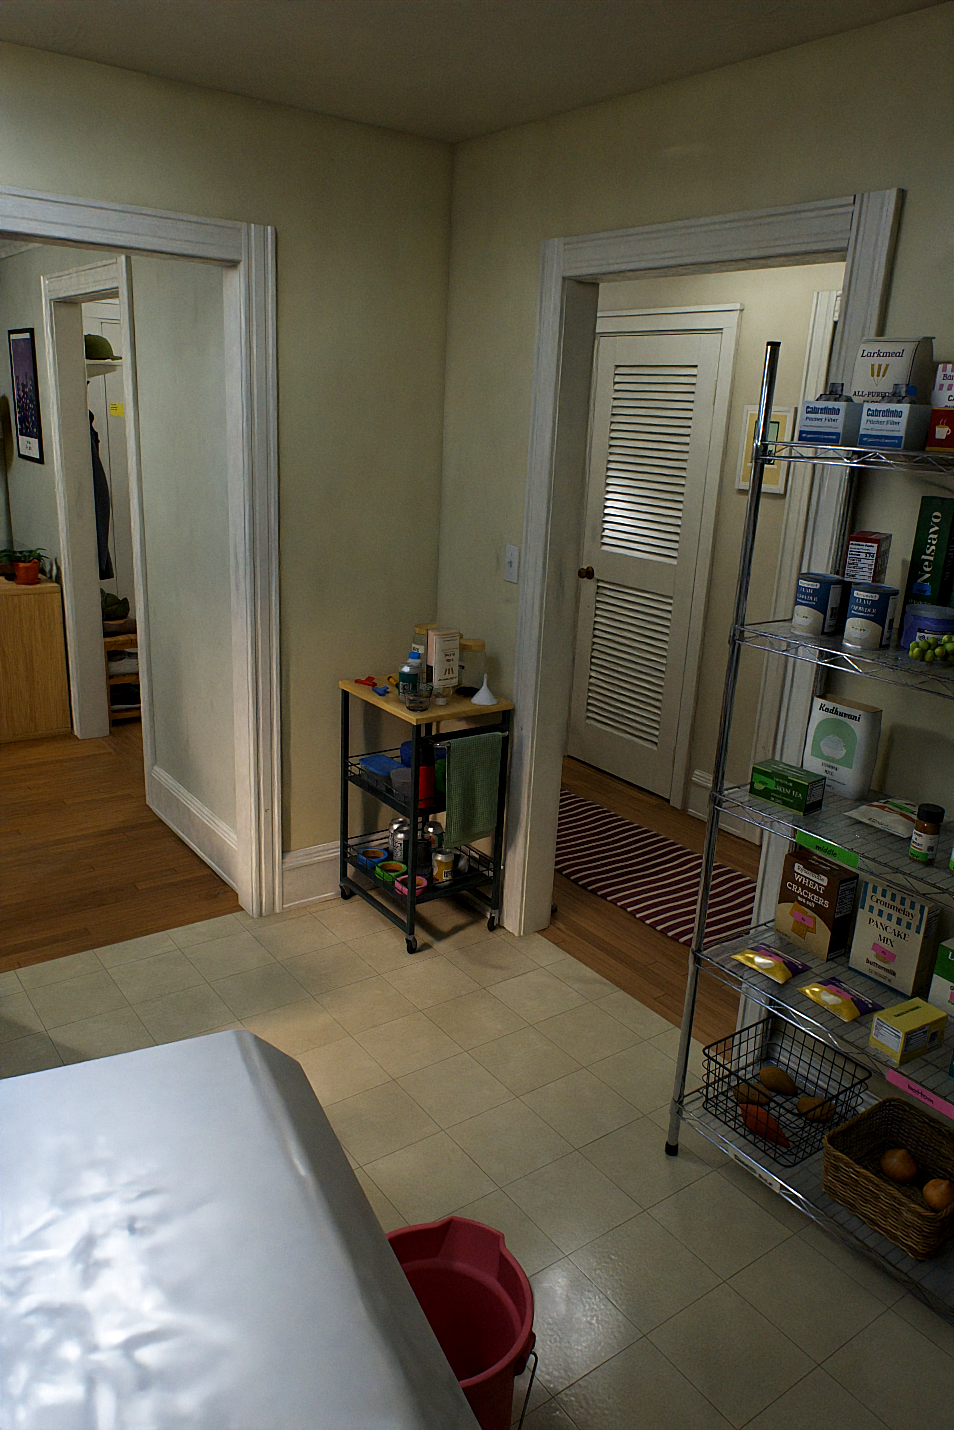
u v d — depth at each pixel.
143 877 3.687
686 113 2.407
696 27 2.082
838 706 2.150
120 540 6.092
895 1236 1.995
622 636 4.772
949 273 1.962
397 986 3.084
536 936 3.417
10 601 4.823
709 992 3.138
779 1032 2.571
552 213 2.818
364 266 3.061
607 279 2.766
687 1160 2.425
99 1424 0.738
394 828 3.534
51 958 3.138
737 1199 2.312
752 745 4.191
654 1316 2.002
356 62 2.407
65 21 2.234
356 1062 2.721
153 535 3.855
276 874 3.444
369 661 3.451
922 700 2.131
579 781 4.862
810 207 2.158
